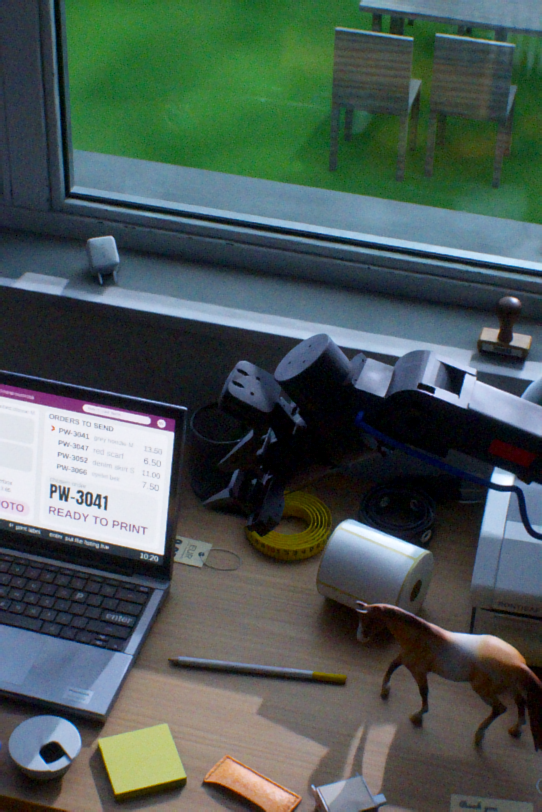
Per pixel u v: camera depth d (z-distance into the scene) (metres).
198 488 2.113
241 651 1.903
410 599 1.912
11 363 2.245
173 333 2.143
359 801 1.704
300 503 2.071
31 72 2.091
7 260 2.178
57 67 2.101
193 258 2.192
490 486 1.494
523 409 1.499
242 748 1.793
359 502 2.054
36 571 1.971
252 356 2.131
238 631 1.927
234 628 1.930
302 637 1.922
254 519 1.553
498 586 1.847
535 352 2.050
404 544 1.917
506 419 1.482
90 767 1.767
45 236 2.225
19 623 1.905
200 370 2.167
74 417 1.933
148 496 1.941
